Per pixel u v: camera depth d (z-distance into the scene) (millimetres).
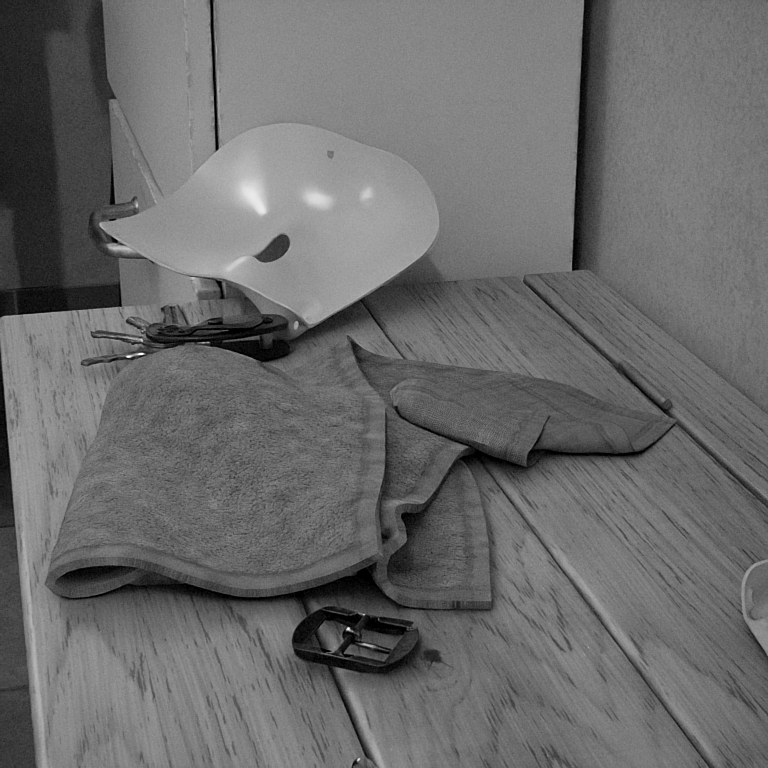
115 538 625
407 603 614
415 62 978
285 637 596
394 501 642
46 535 673
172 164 1063
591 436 745
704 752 530
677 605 618
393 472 698
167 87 1051
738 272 863
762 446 760
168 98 1051
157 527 637
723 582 635
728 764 521
